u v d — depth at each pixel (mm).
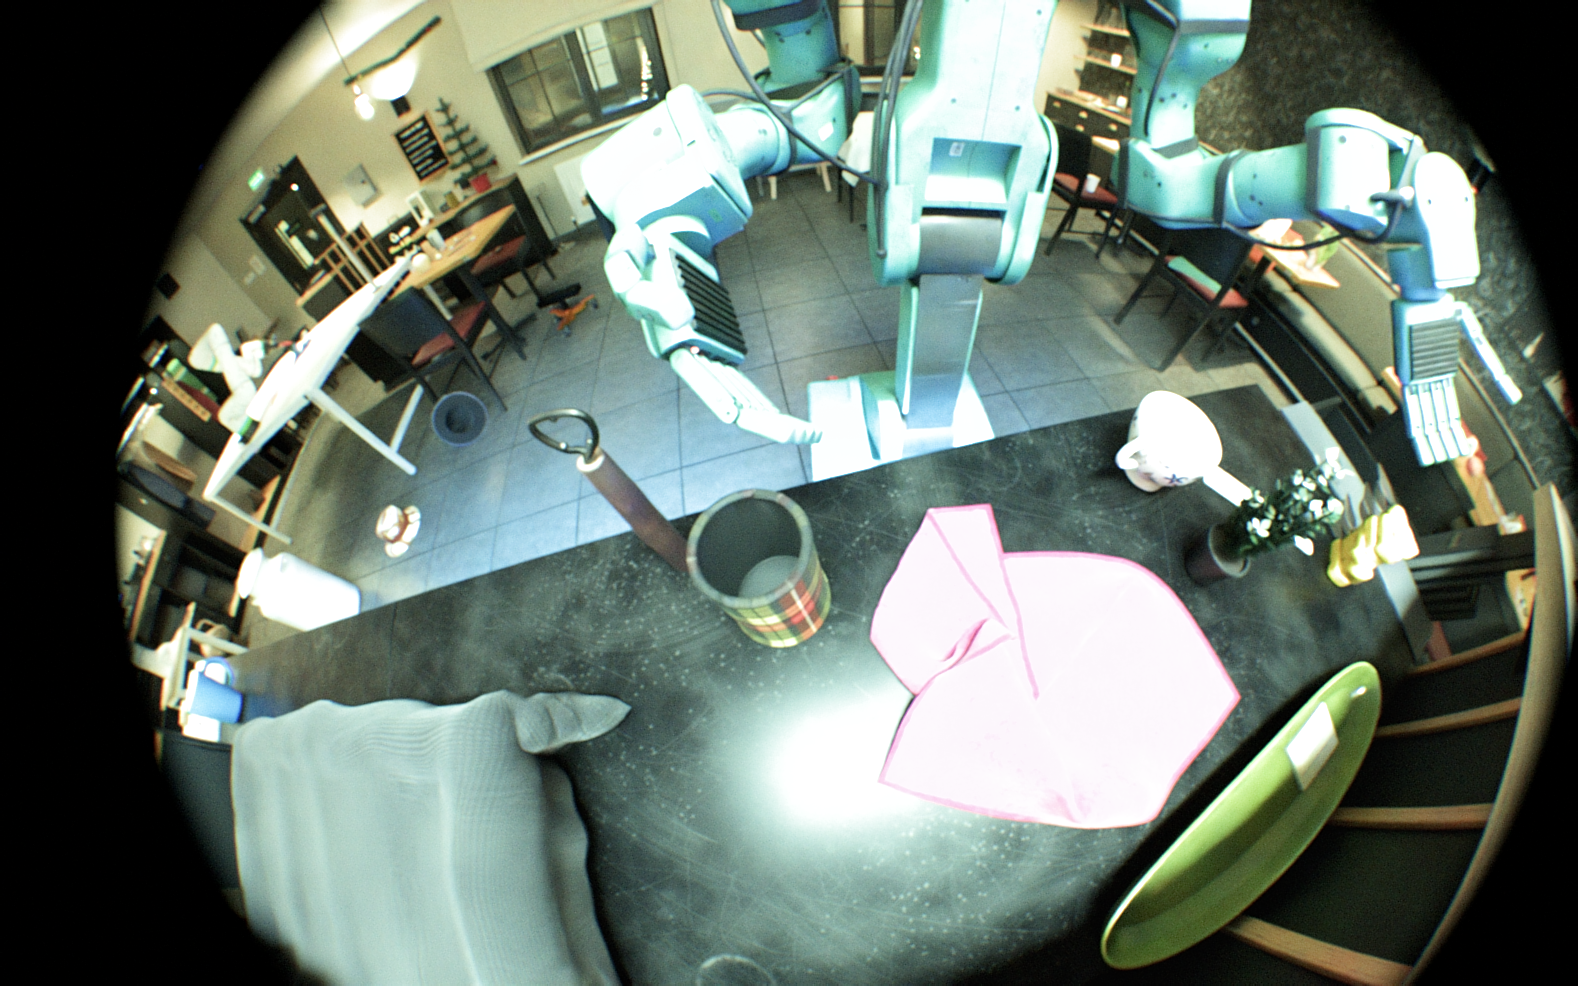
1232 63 172
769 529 295
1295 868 167
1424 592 272
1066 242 2385
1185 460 355
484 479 1536
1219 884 184
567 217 2650
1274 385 1736
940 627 313
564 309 1949
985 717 265
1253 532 245
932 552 344
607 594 344
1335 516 173
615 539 371
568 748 277
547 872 166
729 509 255
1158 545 349
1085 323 1898
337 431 1919
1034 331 1849
